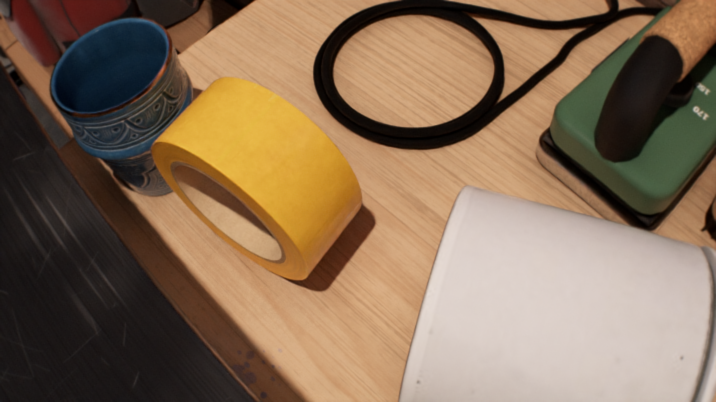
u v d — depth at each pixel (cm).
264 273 38.7
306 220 31.1
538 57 45.6
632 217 36.5
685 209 38.1
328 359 35.6
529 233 25.5
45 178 25.7
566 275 24.0
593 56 45.4
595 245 25.0
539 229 25.7
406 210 40.0
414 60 46.4
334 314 36.9
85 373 21.1
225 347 36.4
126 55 39.1
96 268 23.2
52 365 21.3
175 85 35.5
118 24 36.7
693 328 22.3
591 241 25.2
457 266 24.7
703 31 30.2
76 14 95.8
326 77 44.5
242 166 29.6
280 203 30.0
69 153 45.1
